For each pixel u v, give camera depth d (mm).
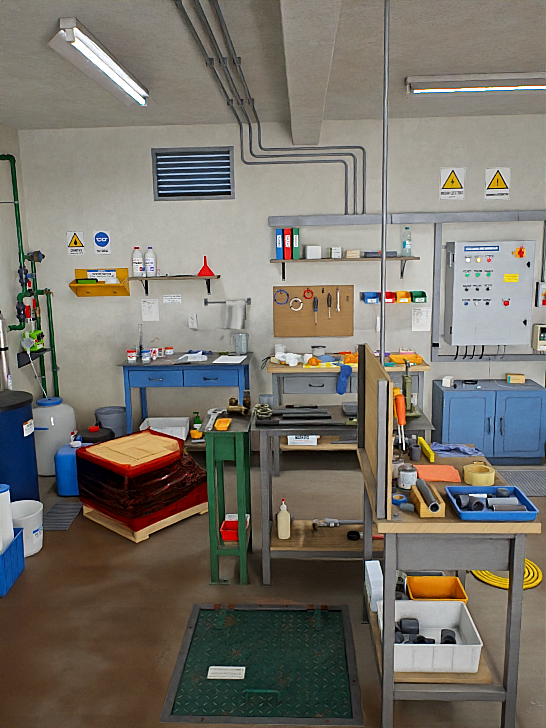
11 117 4411
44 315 5141
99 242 5002
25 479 3924
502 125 4691
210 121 4694
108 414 5208
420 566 2091
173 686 2464
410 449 2551
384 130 2184
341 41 2901
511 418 4702
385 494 2003
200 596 3098
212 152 4853
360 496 4283
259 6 2457
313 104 3399
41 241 5027
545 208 4788
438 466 2475
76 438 4483
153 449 3962
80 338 5163
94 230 4986
